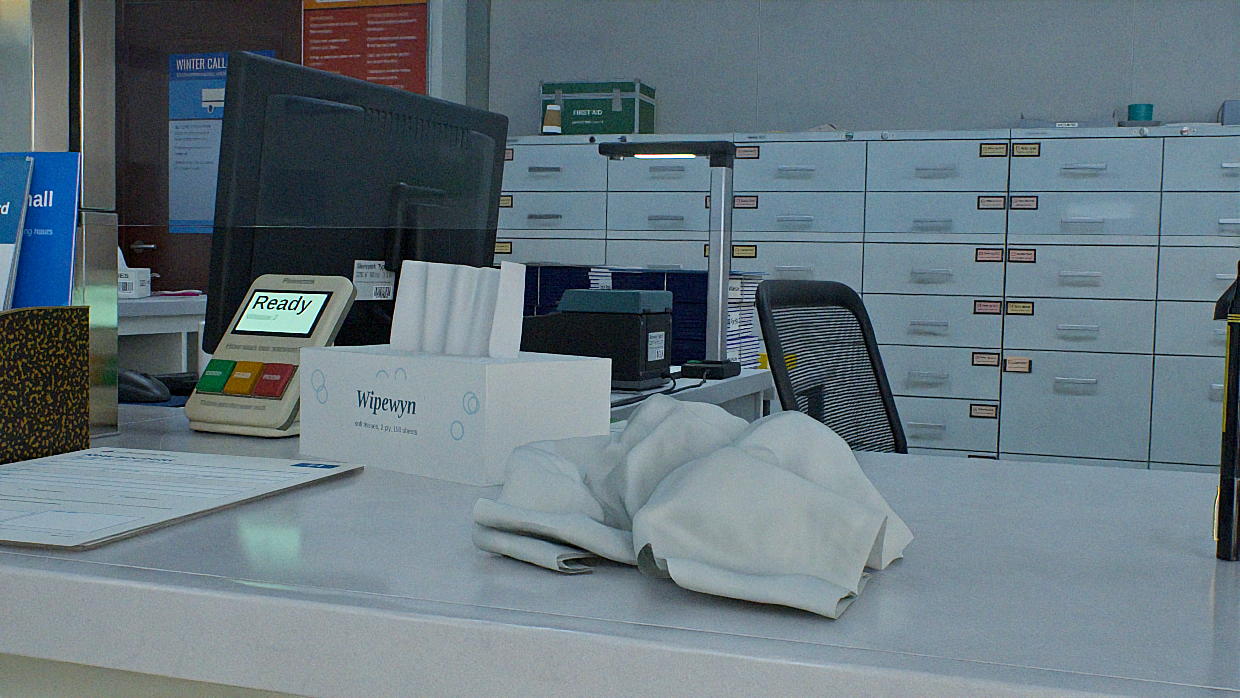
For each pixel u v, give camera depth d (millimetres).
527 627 525
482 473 864
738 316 2532
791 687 490
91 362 1055
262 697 597
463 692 534
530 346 1852
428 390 898
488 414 863
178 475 852
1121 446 4031
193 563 624
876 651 501
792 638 516
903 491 884
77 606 596
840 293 1678
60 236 973
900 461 1031
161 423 1173
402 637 542
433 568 625
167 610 580
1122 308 4010
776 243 4349
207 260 5520
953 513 804
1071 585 618
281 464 908
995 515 800
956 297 4169
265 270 1270
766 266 4363
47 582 601
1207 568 662
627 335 1804
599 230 4549
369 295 1387
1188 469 3972
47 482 813
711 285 2110
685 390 1871
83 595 595
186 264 5556
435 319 985
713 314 2111
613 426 1105
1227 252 3907
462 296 967
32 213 980
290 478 849
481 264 1646
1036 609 571
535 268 2526
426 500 809
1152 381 4011
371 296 1390
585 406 928
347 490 839
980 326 4149
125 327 3309
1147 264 3981
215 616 572
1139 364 4002
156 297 3628
